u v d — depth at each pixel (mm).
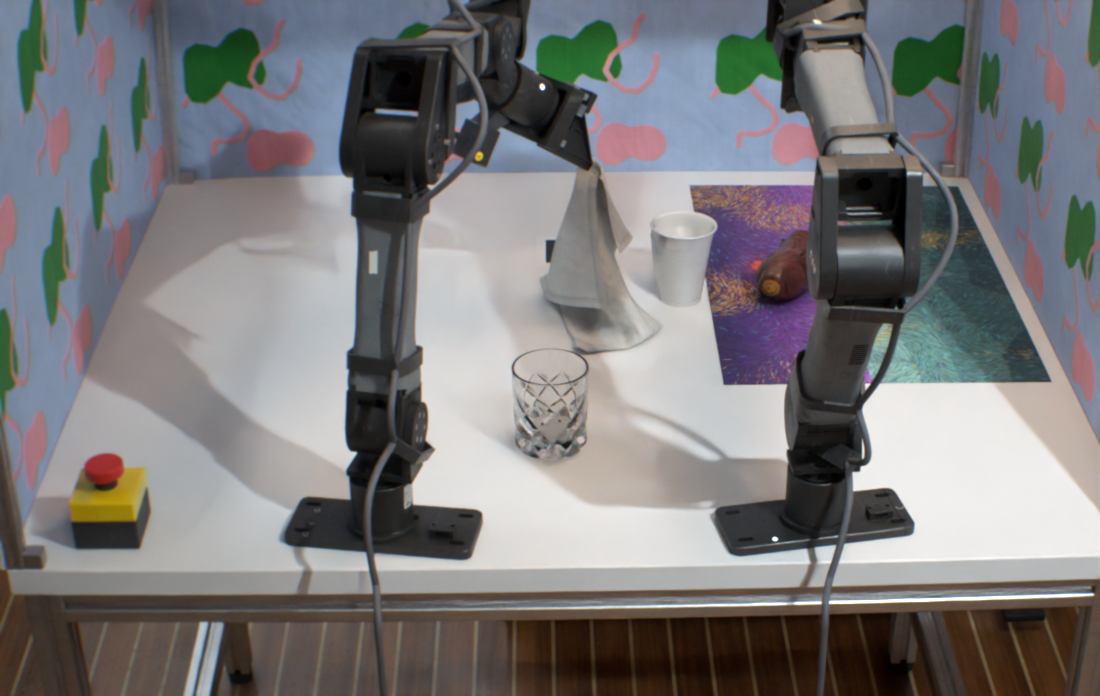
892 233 1598
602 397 2091
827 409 1769
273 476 1922
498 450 1986
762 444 2019
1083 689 1962
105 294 2195
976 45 2575
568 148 2109
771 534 1852
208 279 2309
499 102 2003
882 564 1842
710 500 1920
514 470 1953
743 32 2555
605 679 3034
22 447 1819
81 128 2056
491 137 2014
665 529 1871
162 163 2530
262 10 2466
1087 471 1999
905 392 2129
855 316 1627
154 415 2017
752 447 2013
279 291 2286
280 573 1781
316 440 1987
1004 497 1947
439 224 2468
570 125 2053
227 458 1948
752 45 2566
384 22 2495
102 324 2180
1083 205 2093
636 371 2145
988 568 1857
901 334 2246
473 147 1664
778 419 2065
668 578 1826
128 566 1769
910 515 1911
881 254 1588
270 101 2534
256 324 2209
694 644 3126
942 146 2669
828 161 1567
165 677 2970
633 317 2184
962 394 2131
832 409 1769
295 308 2248
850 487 1794
